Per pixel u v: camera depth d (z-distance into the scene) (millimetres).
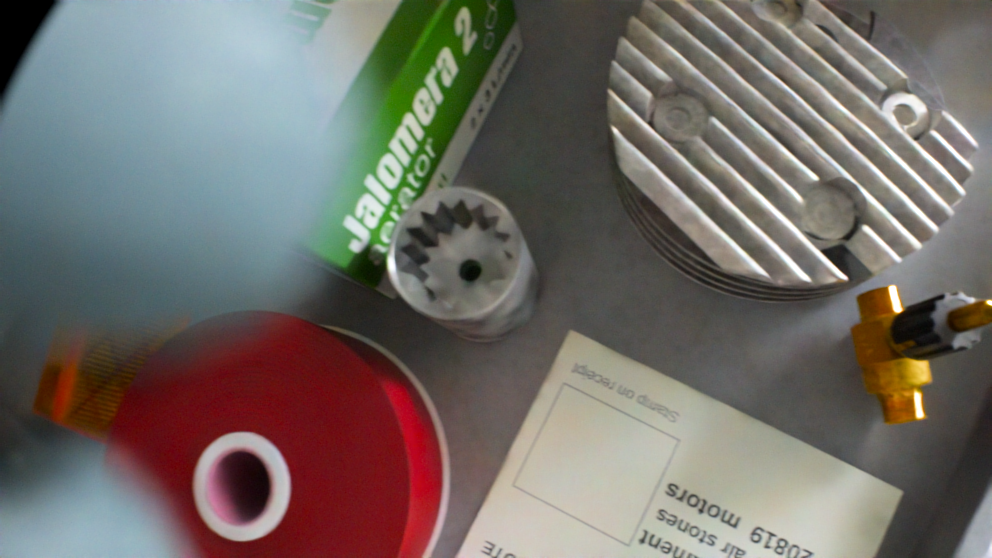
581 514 212
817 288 197
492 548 213
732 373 216
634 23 197
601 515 212
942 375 211
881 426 210
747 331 218
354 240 180
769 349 217
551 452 216
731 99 198
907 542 204
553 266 226
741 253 184
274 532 180
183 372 189
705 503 210
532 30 240
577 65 236
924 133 194
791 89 197
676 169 192
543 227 228
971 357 211
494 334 211
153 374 190
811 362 215
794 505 208
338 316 229
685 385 216
